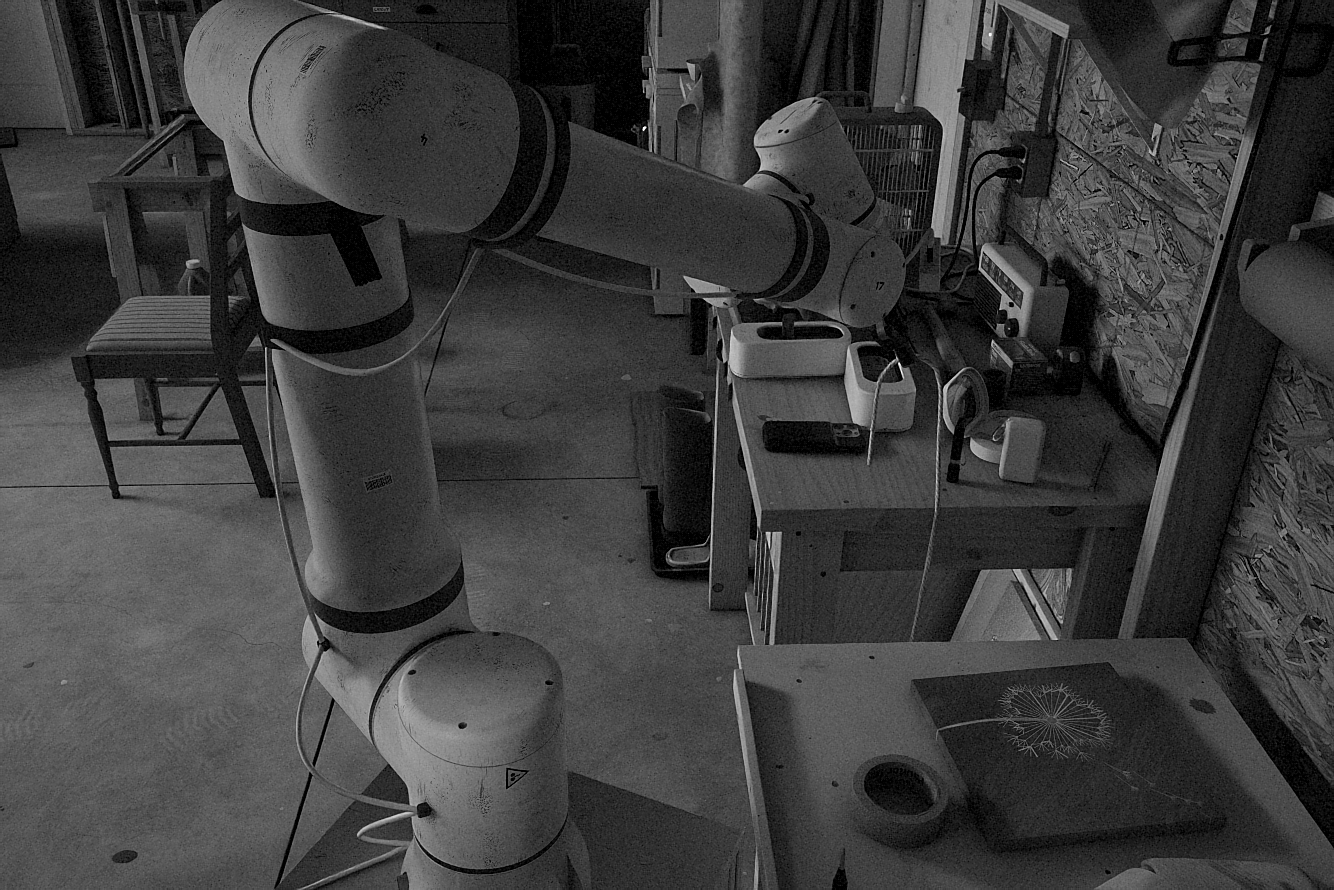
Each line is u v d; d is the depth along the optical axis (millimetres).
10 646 2730
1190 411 1456
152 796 2327
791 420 1802
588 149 962
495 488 3361
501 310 4522
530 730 1080
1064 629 1770
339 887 1258
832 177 1361
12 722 2509
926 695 1405
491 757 1071
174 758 2417
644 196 1004
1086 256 1980
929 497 1607
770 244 1124
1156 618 1610
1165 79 1252
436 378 3991
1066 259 2066
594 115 6909
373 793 1375
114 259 3527
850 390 1829
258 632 2778
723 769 2398
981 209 2530
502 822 1111
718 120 3649
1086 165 1977
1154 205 1734
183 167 4060
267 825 2262
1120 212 1849
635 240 1024
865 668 1475
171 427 3667
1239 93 1503
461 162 861
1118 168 1855
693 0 3925
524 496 3324
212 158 6338
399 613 1159
